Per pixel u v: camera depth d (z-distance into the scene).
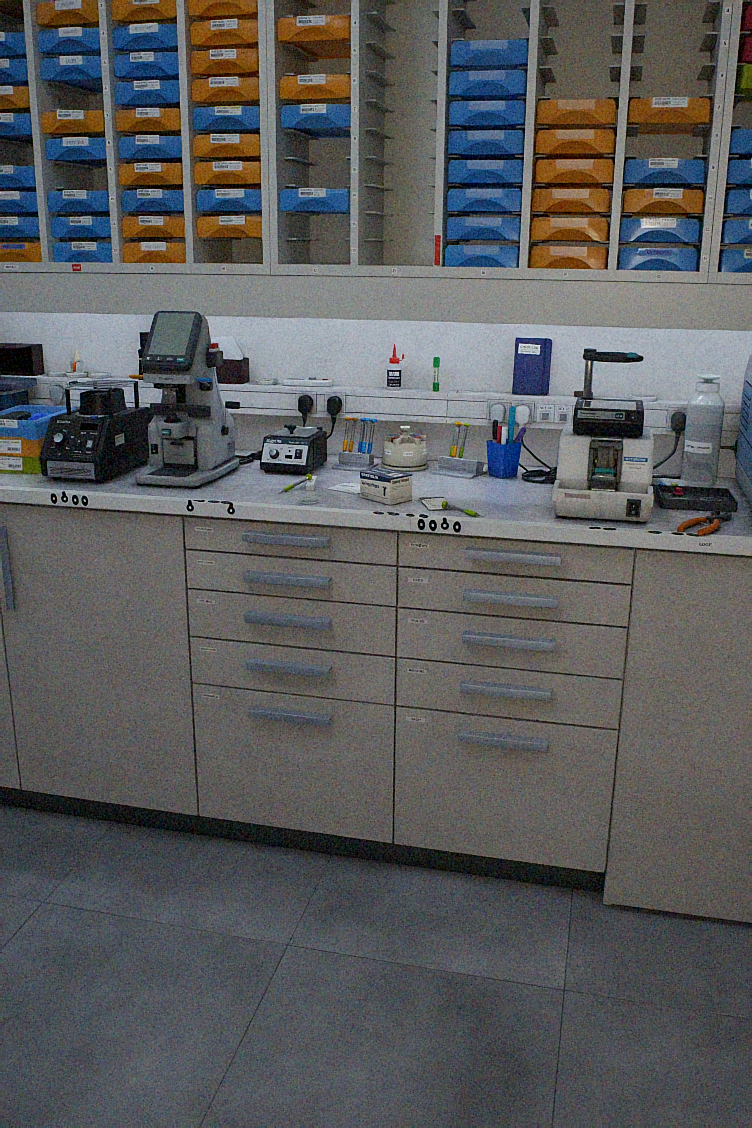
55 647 2.442
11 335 2.872
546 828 2.277
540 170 2.177
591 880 2.362
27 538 2.371
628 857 2.250
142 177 2.394
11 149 2.615
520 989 2.056
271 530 2.220
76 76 2.368
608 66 2.306
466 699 2.230
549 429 2.587
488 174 2.219
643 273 2.178
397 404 2.603
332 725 2.326
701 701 2.107
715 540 1.984
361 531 2.172
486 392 2.574
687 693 2.109
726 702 2.095
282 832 2.523
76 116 2.372
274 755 2.386
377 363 2.652
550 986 2.064
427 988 2.057
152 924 2.241
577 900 2.341
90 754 2.510
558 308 2.244
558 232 2.219
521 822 2.287
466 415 2.570
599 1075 1.836
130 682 2.420
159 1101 1.769
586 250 2.207
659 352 2.481
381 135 2.387
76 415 2.452
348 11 2.400
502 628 2.162
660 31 2.260
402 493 2.226
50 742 2.529
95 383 2.490
